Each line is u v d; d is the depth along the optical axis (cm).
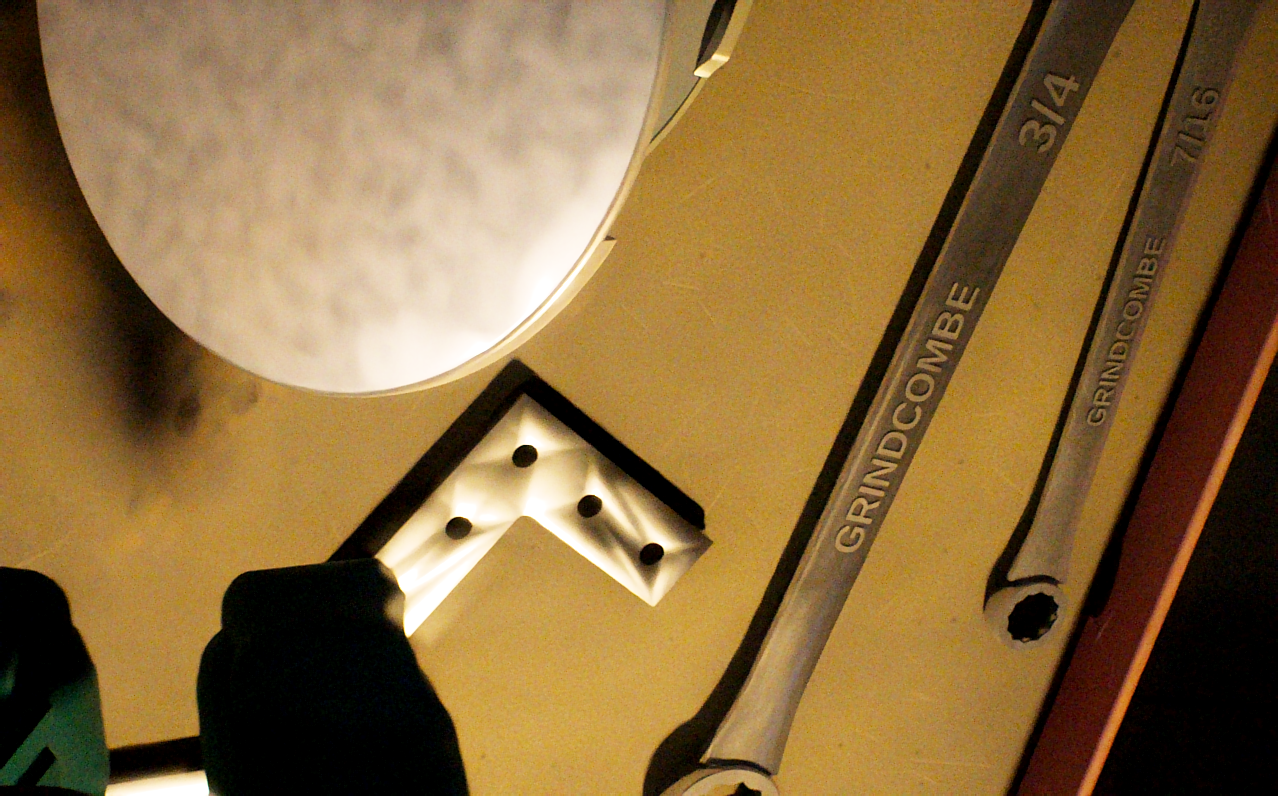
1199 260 53.9
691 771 54.5
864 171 49.8
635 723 54.0
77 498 46.6
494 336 35.8
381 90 36.3
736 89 47.8
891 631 55.5
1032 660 57.5
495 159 35.3
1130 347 53.7
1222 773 183.4
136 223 39.9
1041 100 49.8
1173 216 52.5
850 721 56.3
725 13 45.7
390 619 19.9
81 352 45.3
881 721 56.6
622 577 51.5
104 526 47.1
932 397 52.2
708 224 49.0
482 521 49.6
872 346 51.8
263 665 19.4
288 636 19.5
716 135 48.1
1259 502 172.3
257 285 38.3
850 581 53.6
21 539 46.6
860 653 55.5
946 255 50.8
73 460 46.3
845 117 49.0
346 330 37.4
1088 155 51.6
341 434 48.1
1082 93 50.2
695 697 54.3
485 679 52.0
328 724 19.4
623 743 54.1
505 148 35.1
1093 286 53.2
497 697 52.3
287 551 48.8
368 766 19.2
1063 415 54.5
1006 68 49.9
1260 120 52.8
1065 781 57.7
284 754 19.2
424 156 36.0
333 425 47.9
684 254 49.1
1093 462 54.8
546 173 34.8
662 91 33.7
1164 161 51.9
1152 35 50.8
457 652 51.4
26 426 45.6
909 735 57.1
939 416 53.3
